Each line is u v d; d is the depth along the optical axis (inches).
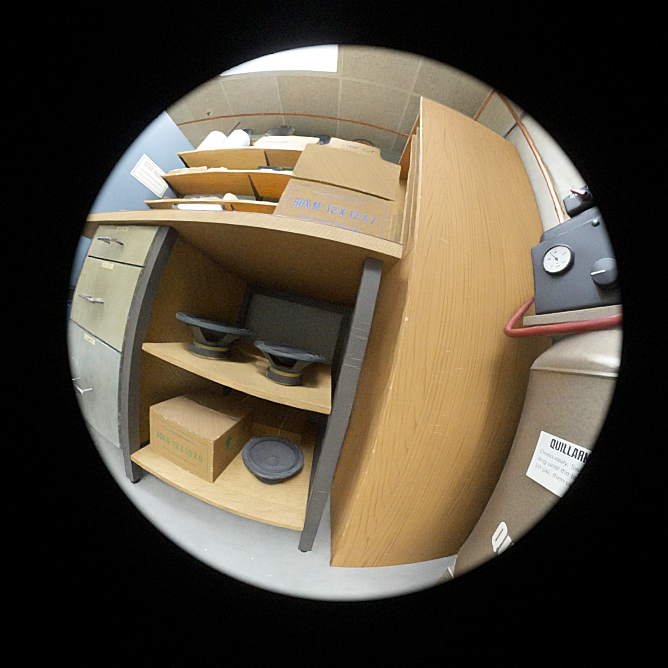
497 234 14.69
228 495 12.31
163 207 31.08
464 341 13.07
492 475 12.15
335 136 51.47
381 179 16.31
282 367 16.77
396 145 50.51
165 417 13.33
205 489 11.75
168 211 12.01
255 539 11.07
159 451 12.70
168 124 24.32
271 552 10.15
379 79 27.98
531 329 7.38
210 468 13.04
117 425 10.12
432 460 11.91
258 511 11.79
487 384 12.93
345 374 13.23
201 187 35.64
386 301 19.37
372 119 41.98
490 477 12.11
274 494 14.65
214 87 28.27
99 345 10.71
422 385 12.44
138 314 11.96
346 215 15.90
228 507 10.96
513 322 10.49
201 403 19.05
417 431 12.07
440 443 12.10
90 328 10.67
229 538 10.08
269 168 32.11
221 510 12.99
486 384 12.92
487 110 24.78
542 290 8.37
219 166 37.33
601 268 4.18
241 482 14.71
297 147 32.99
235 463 17.28
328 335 40.37
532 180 17.51
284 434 25.55
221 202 30.14
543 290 8.29
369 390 17.41
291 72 27.20
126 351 11.45
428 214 13.98
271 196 39.63
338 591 7.35
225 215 12.44
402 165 29.34
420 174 14.67
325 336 40.30
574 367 5.00
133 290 11.80
